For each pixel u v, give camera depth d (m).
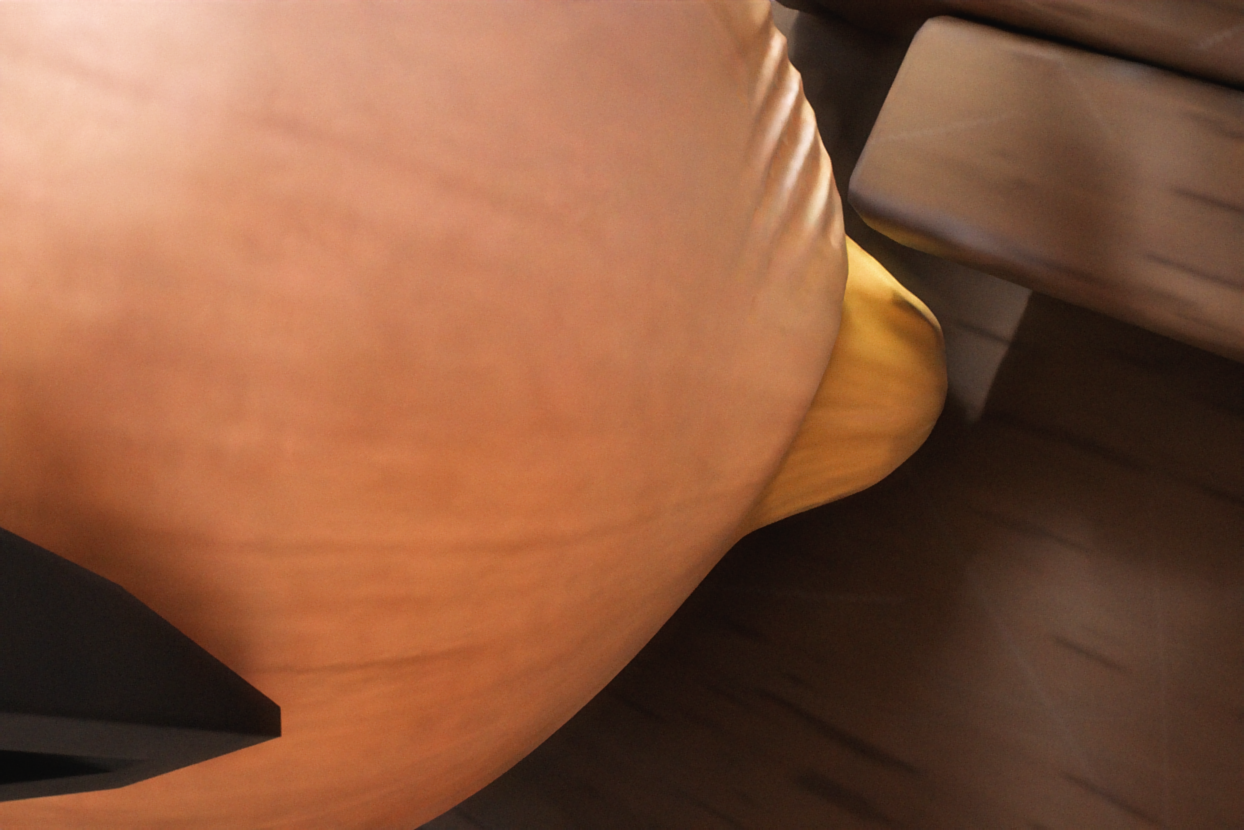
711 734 0.188
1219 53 0.156
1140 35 0.160
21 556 0.126
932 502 0.181
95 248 0.140
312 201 0.142
